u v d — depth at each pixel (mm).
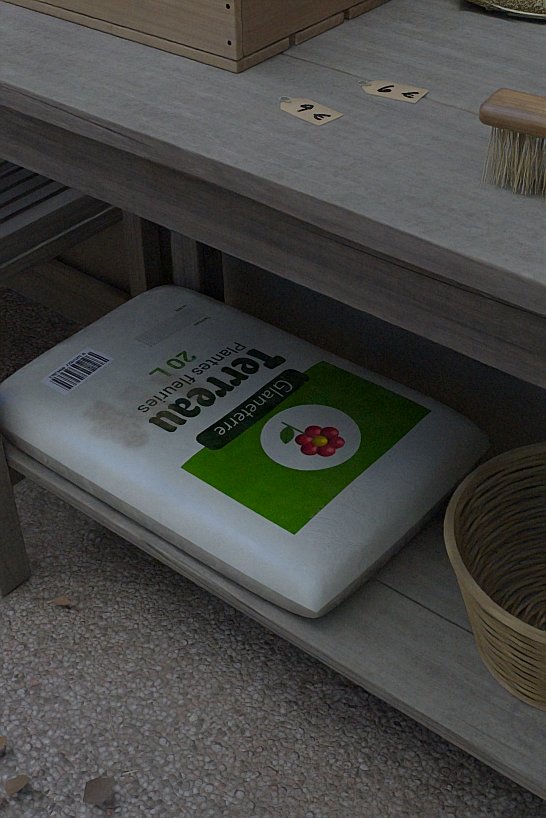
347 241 857
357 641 1259
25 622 1582
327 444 1367
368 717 1450
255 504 1298
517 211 770
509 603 1288
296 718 1451
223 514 1293
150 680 1501
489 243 739
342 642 1258
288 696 1479
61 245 1717
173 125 881
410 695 1201
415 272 829
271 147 849
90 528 1722
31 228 1664
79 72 965
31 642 1554
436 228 754
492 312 801
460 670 1225
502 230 751
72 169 1032
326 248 875
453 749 1411
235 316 1587
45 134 1032
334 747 1416
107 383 1466
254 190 827
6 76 962
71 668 1519
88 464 1392
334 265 879
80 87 941
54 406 1443
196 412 1416
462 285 807
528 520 1398
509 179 805
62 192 1788
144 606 1600
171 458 1355
